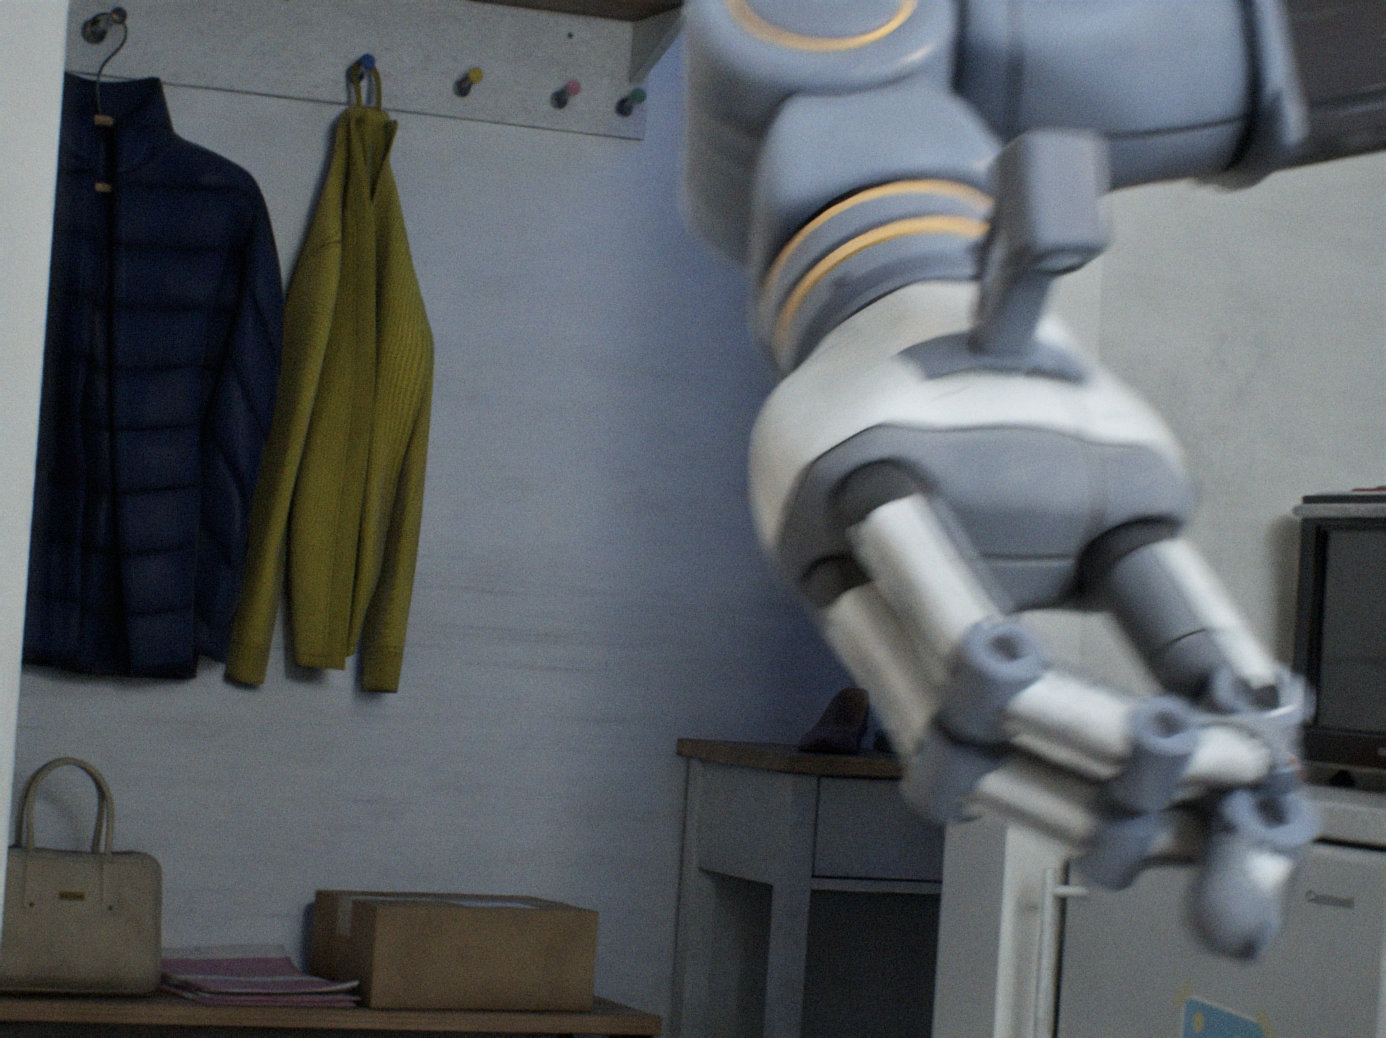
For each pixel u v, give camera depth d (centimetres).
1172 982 327.9
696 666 528.6
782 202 83.7
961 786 74.8
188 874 501.0
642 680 525.5
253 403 489.4
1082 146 76.1
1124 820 74.4
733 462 530.6
